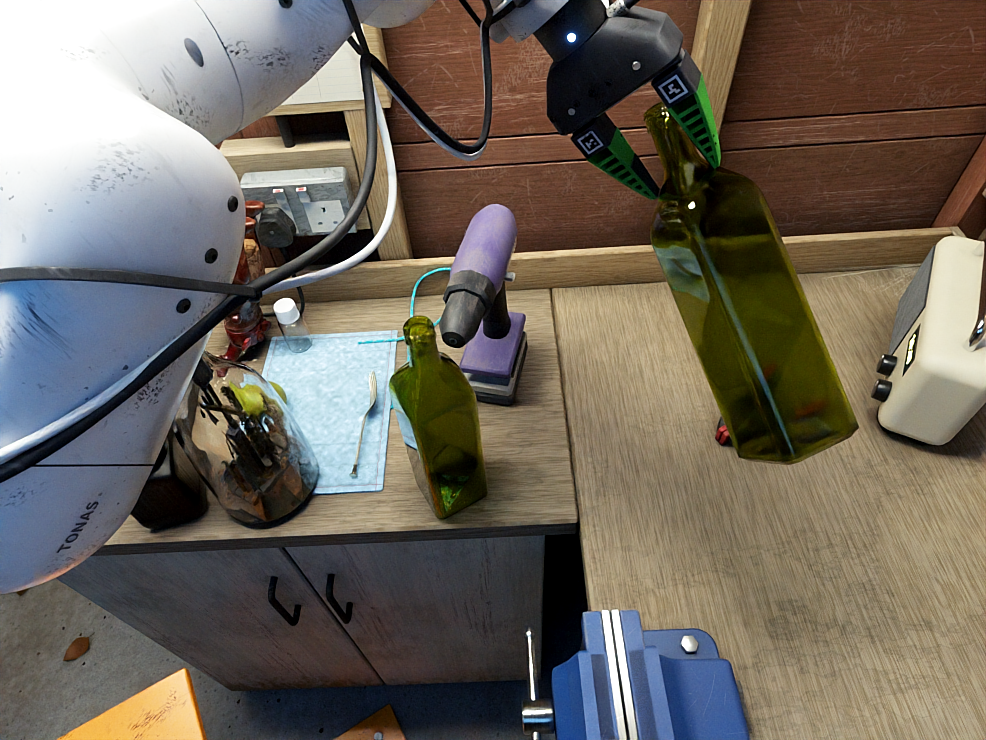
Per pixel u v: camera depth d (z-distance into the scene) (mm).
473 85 832
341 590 965
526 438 858
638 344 953
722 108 822
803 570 722
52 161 191
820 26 784
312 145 859
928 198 987
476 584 959
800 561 729
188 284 220
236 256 251
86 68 230
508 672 1358
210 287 228
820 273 1026
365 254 298
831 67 824
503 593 991
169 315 229
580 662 558
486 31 449
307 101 801
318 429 883
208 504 822
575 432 859
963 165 942
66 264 195
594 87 468
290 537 794
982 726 616
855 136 902
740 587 714
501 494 806
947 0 764
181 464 764
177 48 255
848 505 769
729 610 699
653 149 910
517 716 1439
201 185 219
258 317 942
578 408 884
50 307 197
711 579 722
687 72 450
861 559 727
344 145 855
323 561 879
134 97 223
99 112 201
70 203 192
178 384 256
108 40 238
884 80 839
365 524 791
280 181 858
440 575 928
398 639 1161
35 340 198
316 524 795
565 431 861
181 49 256
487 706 1455
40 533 230
